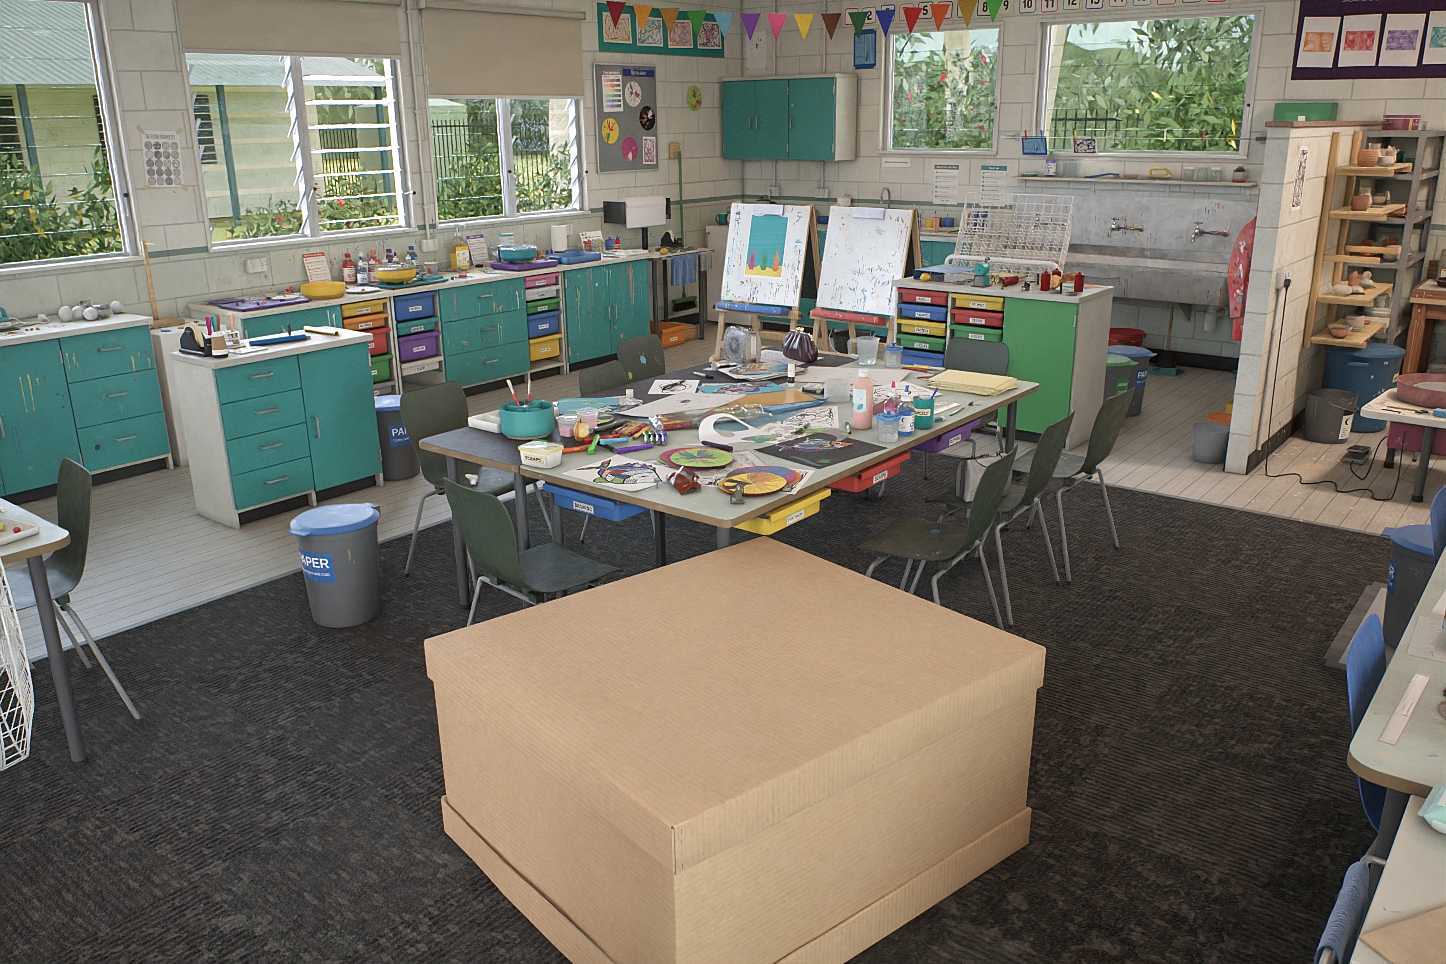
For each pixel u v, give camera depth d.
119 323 5.480
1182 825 2.812
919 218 8.489
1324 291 6.264
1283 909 2.504
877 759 2.268
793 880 2.207
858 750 2.220
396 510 5.195
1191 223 7.717
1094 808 2.890
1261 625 3.912
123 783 3.044
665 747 2.203
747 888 2.123
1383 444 6.044
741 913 2.129
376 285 6.694
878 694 2.393
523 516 3.795
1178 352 7.990
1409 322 6.846
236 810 2.922
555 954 2.404
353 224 10.107
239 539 4.853
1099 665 3.645
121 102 5.816
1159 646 3.769
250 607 4.163
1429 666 2.153
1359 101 6.907
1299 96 7.107
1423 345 6.950
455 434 4.013
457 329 7.102
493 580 3.456
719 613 2.794
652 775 2.097
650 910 2.085
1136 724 3.287
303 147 6.713
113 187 5.933
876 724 2.265
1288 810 2.864
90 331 5.379
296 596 4.257
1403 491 5.284
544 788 2.320
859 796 2.279
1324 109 6.898
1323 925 2.450
